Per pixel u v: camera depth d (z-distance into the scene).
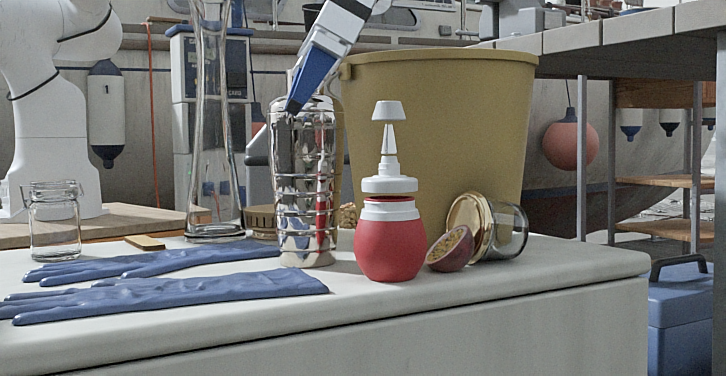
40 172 1.083
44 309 0.553
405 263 0.651
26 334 0.500
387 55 0.778
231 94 2.647
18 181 1.081
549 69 1.318
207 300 0.585
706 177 2.962
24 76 1.067
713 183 2.621
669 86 2.730
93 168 1.169
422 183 0.791
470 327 0.676
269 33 3.236
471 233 0.706
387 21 4.089
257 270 0.731
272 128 0.732
